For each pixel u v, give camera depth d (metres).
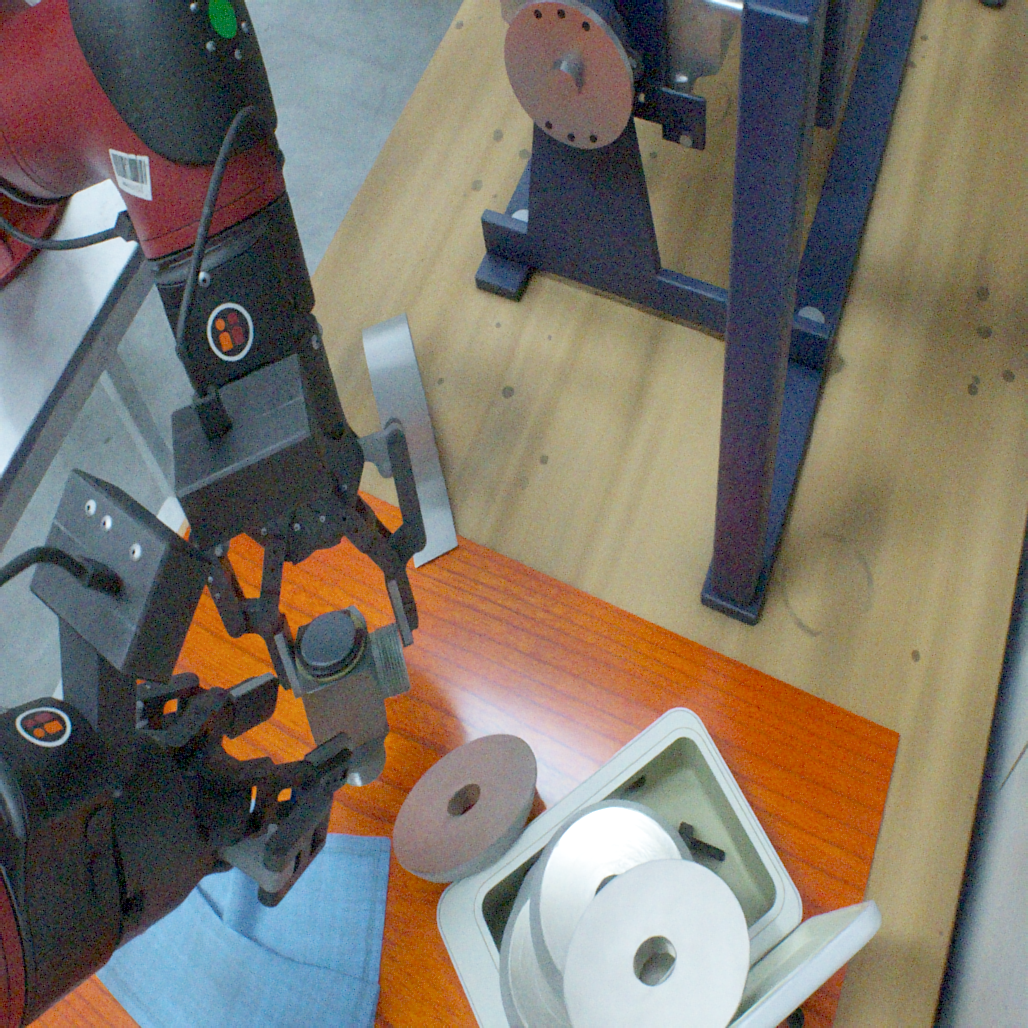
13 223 0.973
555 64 0.705
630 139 0.752
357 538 0.598
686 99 0.754
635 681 0.737
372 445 0.598
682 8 0.729
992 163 0.907
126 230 0.549
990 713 0.695
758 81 0.440
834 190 0.898
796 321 0.801
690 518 0.791
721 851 0.662
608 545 0.790
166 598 0.412
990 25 0.985
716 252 0.900
